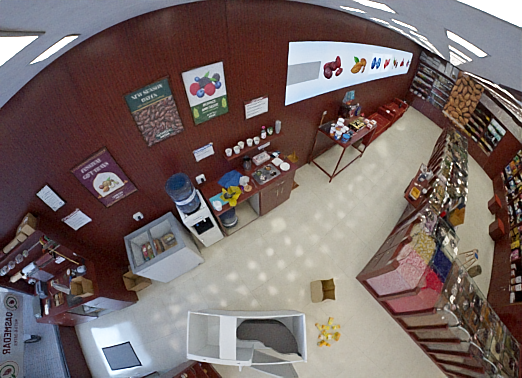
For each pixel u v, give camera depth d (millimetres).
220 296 2044
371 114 4273
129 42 777
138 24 728
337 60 2073
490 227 1861
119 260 1999
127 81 948
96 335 1212
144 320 1669
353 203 2953
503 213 1651
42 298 741
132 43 795
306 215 2849
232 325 1270
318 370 1265
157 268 1676
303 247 2498
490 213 2185
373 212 2806
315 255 2405
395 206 2845
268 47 1435
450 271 1178
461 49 377
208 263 2352
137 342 1391
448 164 2327
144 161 1451
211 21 1008
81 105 795
